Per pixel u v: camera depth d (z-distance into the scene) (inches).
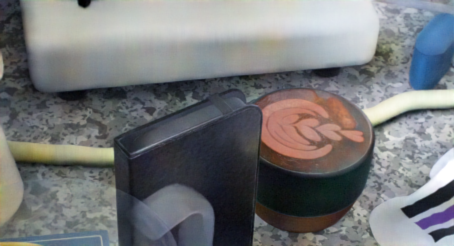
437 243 27.96
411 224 27.68
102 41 29.73
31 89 31.96
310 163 26.82
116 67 30.27
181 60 30.57
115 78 30.54
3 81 32.15
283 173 26.57
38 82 30.17
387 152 30.90
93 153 29.41
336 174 26.61
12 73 32.43
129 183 21.72
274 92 28.64
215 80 32.73
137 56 30.15
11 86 32.01
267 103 28.33
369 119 28.11
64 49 29.55
